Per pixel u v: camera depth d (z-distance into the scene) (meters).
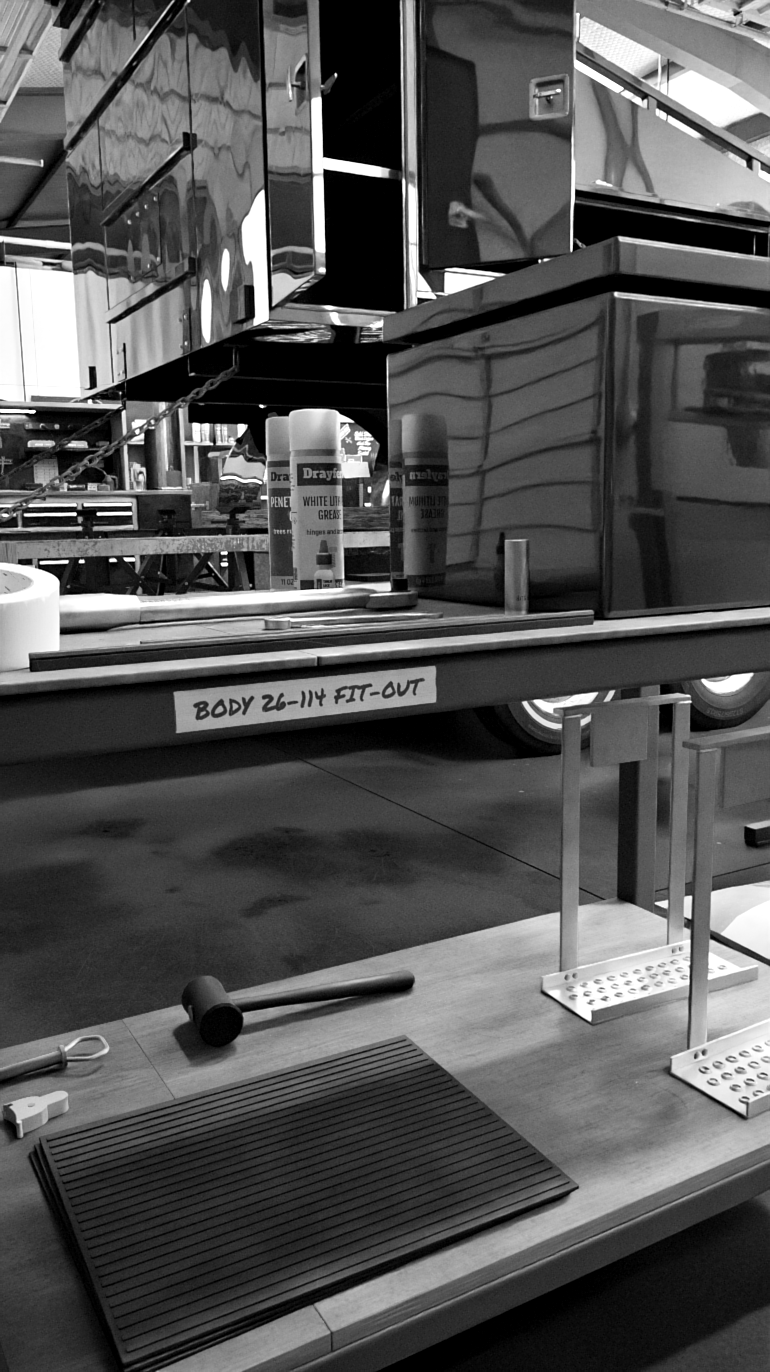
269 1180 1.076
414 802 3.337
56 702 0.711
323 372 4.266
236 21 3.298
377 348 4.369
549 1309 1.212
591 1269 1.038
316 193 2.817
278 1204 1.036
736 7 7.809
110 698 0.729
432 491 1.248
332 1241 0.984
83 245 5.097
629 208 3.914
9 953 2.231
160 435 11.305
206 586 4.236
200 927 2.354
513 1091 1.262
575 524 1.027
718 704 4.306
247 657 0.788
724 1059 1.319
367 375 4.363
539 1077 1.292
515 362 1.085
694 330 1.007
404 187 3.461
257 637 0.811
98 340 5.024
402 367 1.281
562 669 0.920
